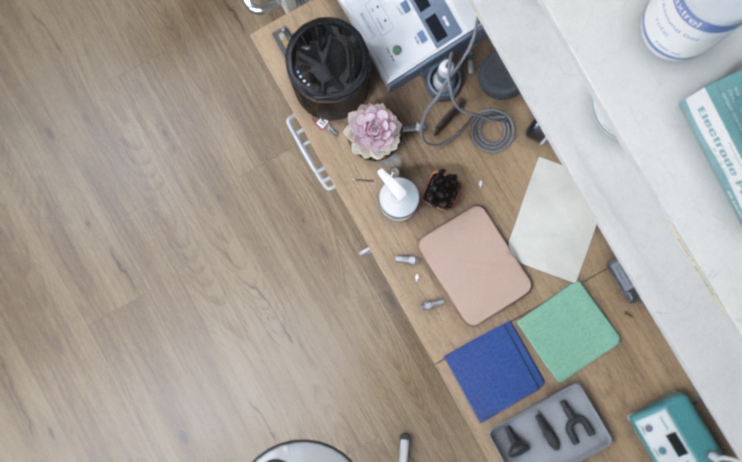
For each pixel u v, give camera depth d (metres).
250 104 2.772
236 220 2.750
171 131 2.767
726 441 1.819
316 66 1.682
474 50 1.869
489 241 1.829
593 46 1.138
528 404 1.823
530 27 1.465
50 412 2.715
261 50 1.869
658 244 1.443
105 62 2.780
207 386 2.719
